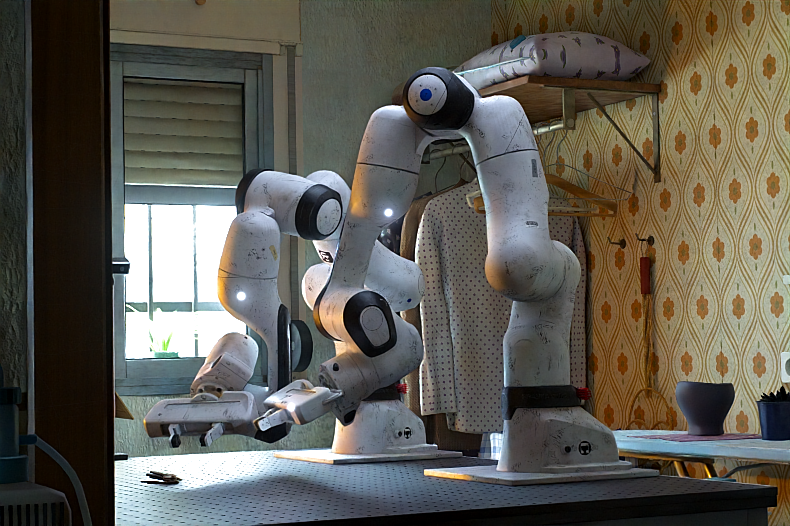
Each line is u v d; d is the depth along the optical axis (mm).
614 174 4167
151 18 4249
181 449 4226
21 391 1340
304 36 4453
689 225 3888
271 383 3007
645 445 3326
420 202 4160
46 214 1344
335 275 2897
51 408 1337
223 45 4331
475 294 4102
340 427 3252
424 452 3237
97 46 1372
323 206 2966
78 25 1366
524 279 2619
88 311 1356
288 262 4393
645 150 4048
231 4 4353
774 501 2425
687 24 3900
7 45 1351
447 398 4048
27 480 1214
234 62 4342
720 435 3486
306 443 4387
